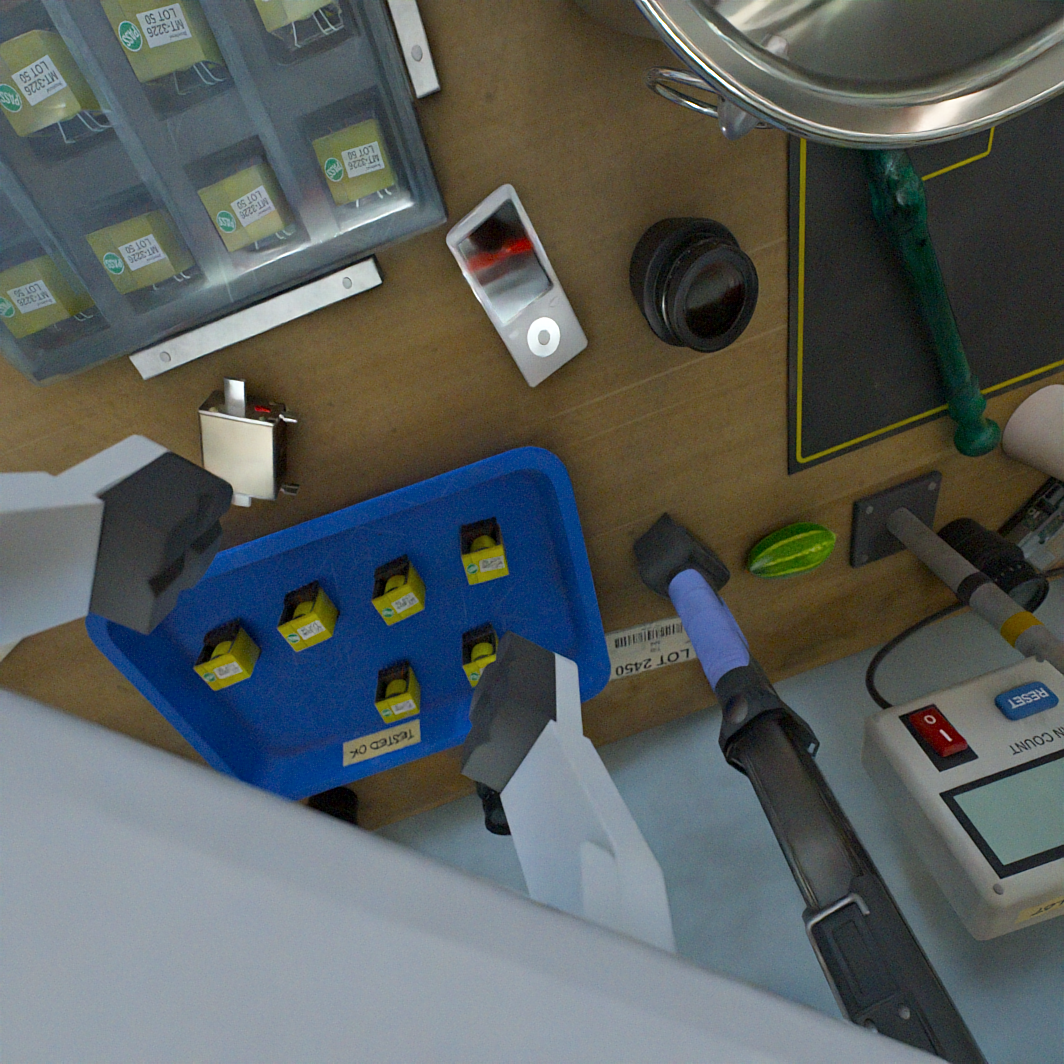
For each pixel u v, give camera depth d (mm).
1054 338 418
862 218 348
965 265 376
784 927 451
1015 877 257
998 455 474
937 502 480
